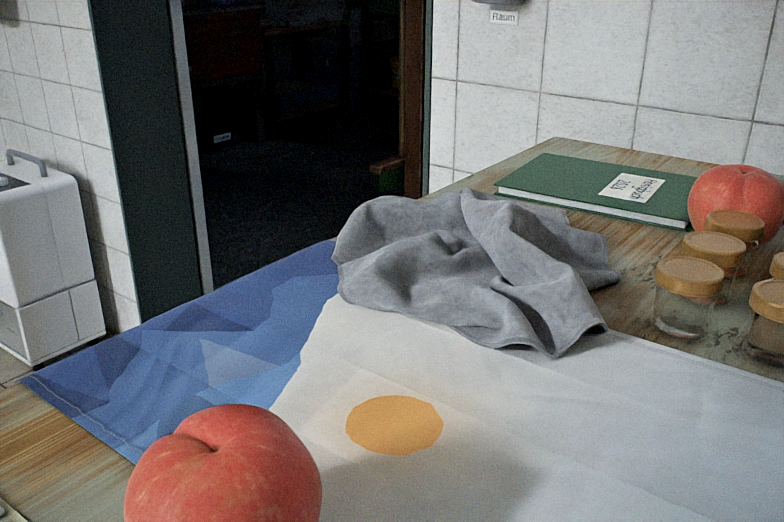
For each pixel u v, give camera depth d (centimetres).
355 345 51.0
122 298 210.0
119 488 38.0
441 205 70.1
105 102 180.8
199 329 53.0
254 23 394.3
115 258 204.7
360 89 480.5
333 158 390.5
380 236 67.5
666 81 96.9
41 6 184.9
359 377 47.3
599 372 48.1
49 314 196.8
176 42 193.4
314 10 428.7
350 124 460.0
